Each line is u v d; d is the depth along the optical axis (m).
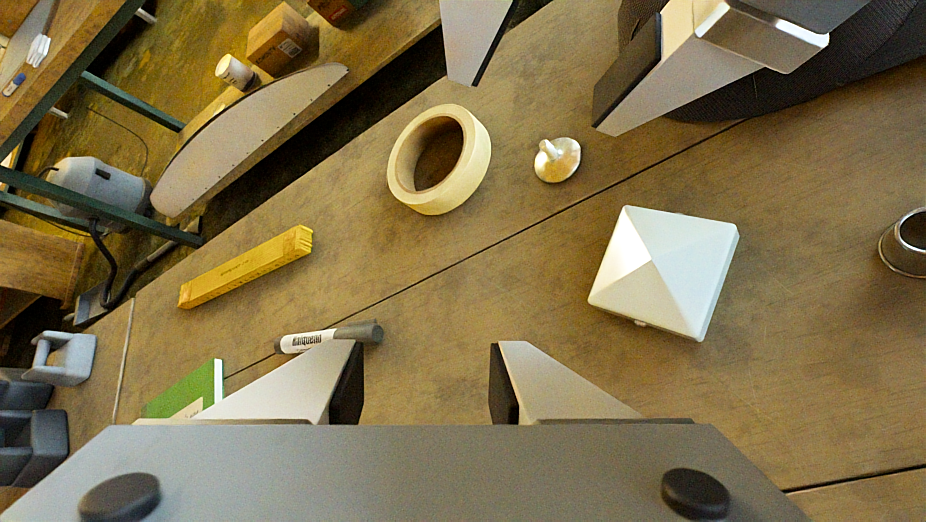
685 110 0.343
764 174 0.311
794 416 0.263
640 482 0.051
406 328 0.435
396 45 1.716
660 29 0.132
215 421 0.076
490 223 0.421
